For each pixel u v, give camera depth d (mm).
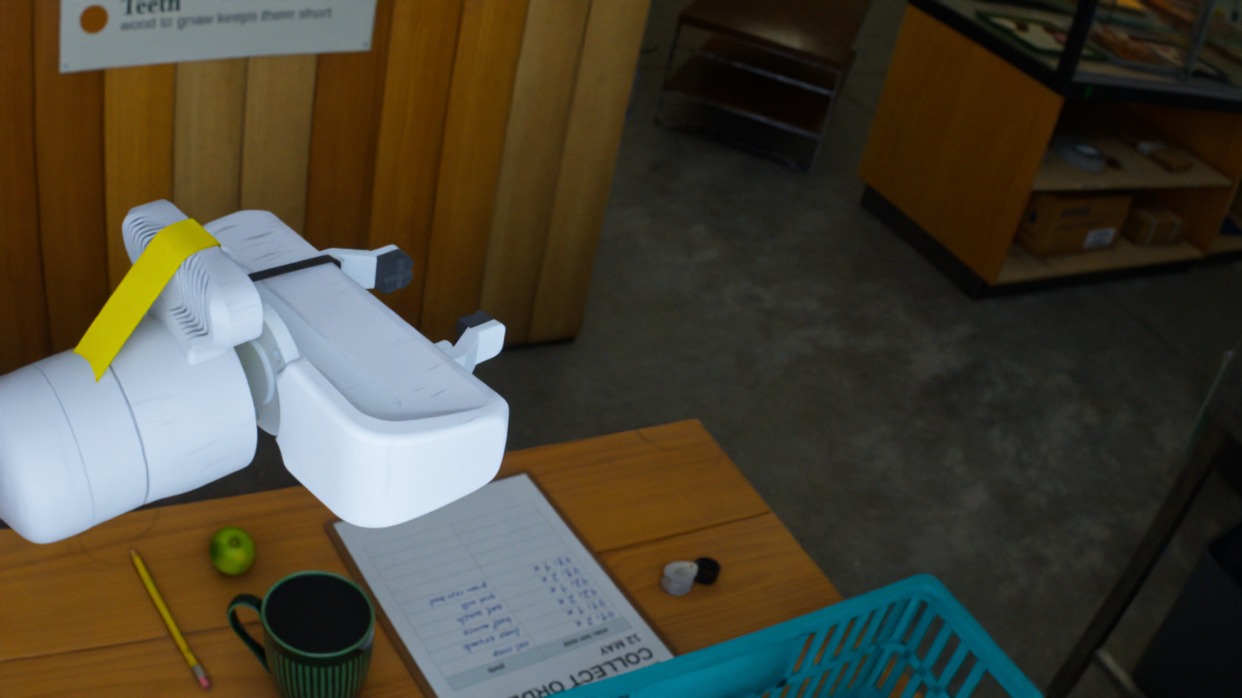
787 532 1132
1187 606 1976
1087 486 2703
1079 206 3509
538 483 1116
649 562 1058
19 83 1733
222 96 1970
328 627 796
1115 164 3508
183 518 969
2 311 1963
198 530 962
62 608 842
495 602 971
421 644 912
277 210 2172
